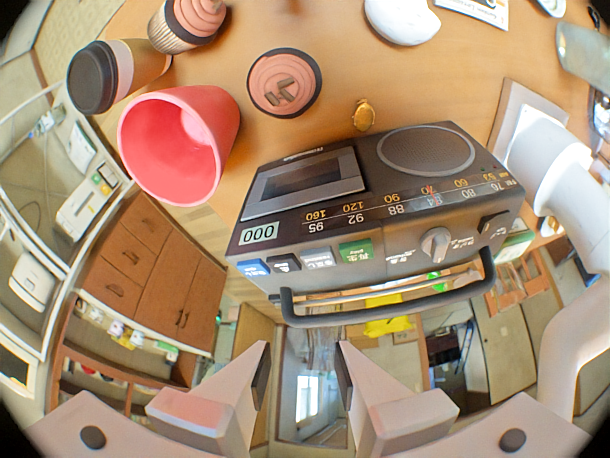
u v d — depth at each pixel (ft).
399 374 6.749
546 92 0.361
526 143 0.468
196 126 0.649
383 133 0.654
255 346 0.248
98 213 3.207
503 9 0.193
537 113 0.410
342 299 0.574
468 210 0.355
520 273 6.176
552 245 4.133
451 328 13.460
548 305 3.894
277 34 0.449
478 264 1.387
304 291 0.628
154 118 0.479
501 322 6.048
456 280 1.048
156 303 3.236
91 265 2.162
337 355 0.244
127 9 0.243
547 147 0.369
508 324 5.780
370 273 0.536
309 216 0.493
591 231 0.208
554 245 4.008
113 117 2.403
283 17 0.406
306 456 4.998
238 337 7.037
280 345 9.509
